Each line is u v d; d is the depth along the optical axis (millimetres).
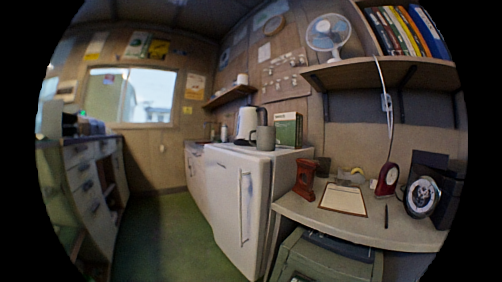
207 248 639
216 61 1721
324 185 424
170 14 804
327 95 556
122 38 567
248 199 352
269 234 380
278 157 363
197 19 1072
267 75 875
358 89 418
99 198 293
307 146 637
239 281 386
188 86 1476
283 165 388
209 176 607
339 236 168
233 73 1293
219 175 505
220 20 1182
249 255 363
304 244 292
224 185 473
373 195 258
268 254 405
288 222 389
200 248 623
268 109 908
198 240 703
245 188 362
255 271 353
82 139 201
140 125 1091
